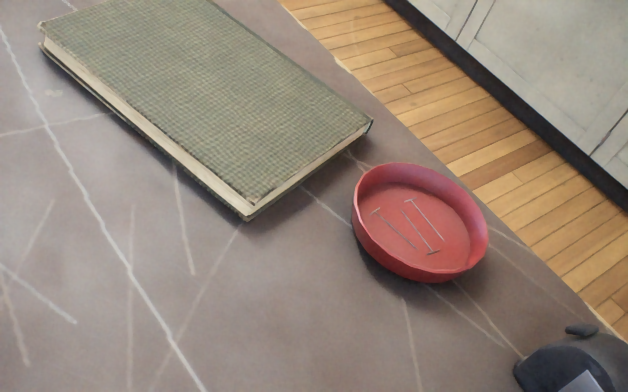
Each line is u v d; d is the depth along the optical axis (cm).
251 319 41.0
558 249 185.0
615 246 192.2
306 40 62.8
